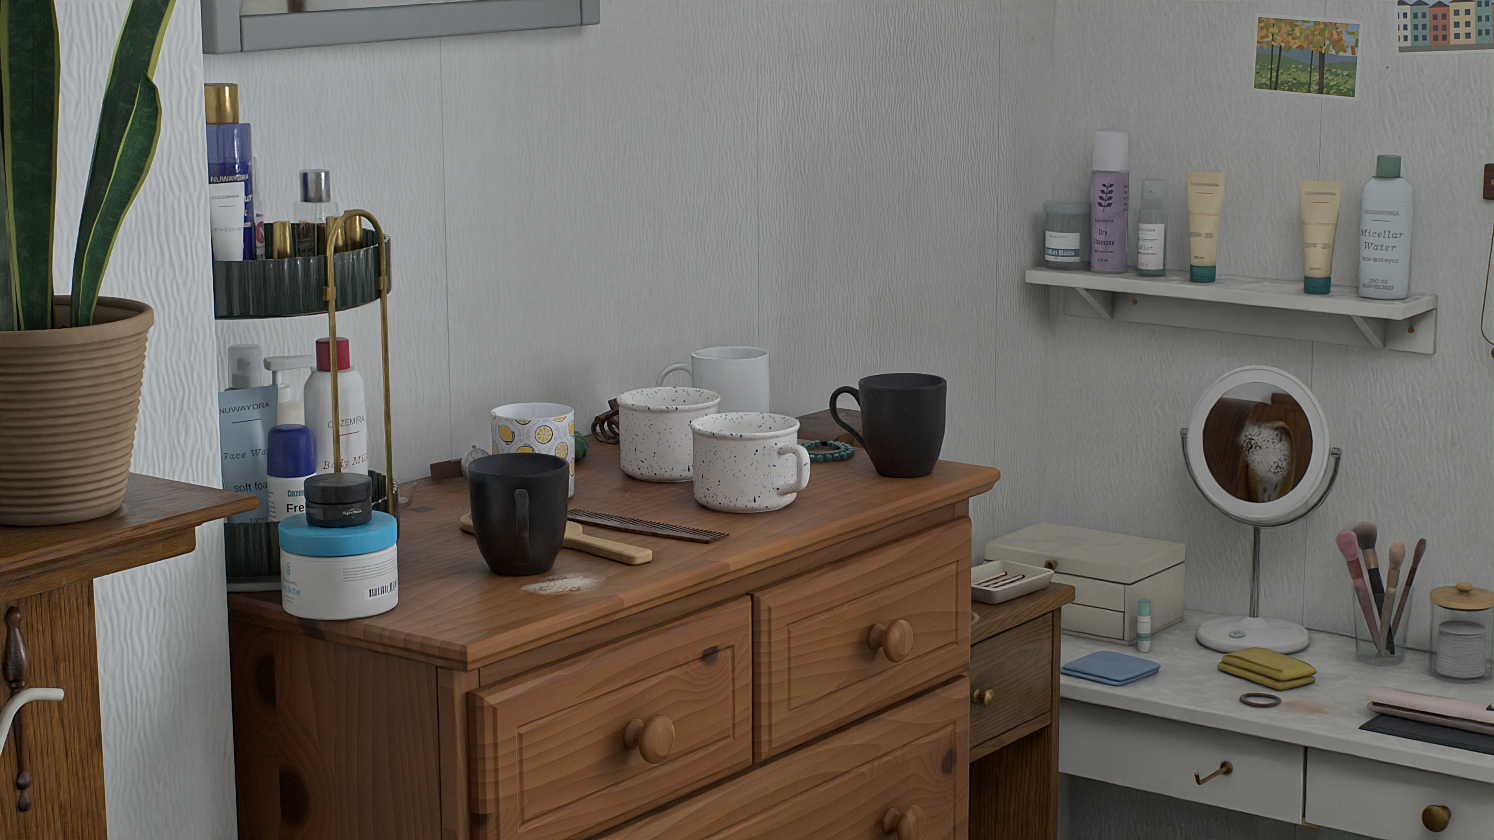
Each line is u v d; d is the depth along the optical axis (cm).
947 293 354.7
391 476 238.6
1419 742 313.0
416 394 276.6
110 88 196.8
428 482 273.7
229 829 229.6
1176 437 367.3
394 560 227.0
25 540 188.8
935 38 345.5
